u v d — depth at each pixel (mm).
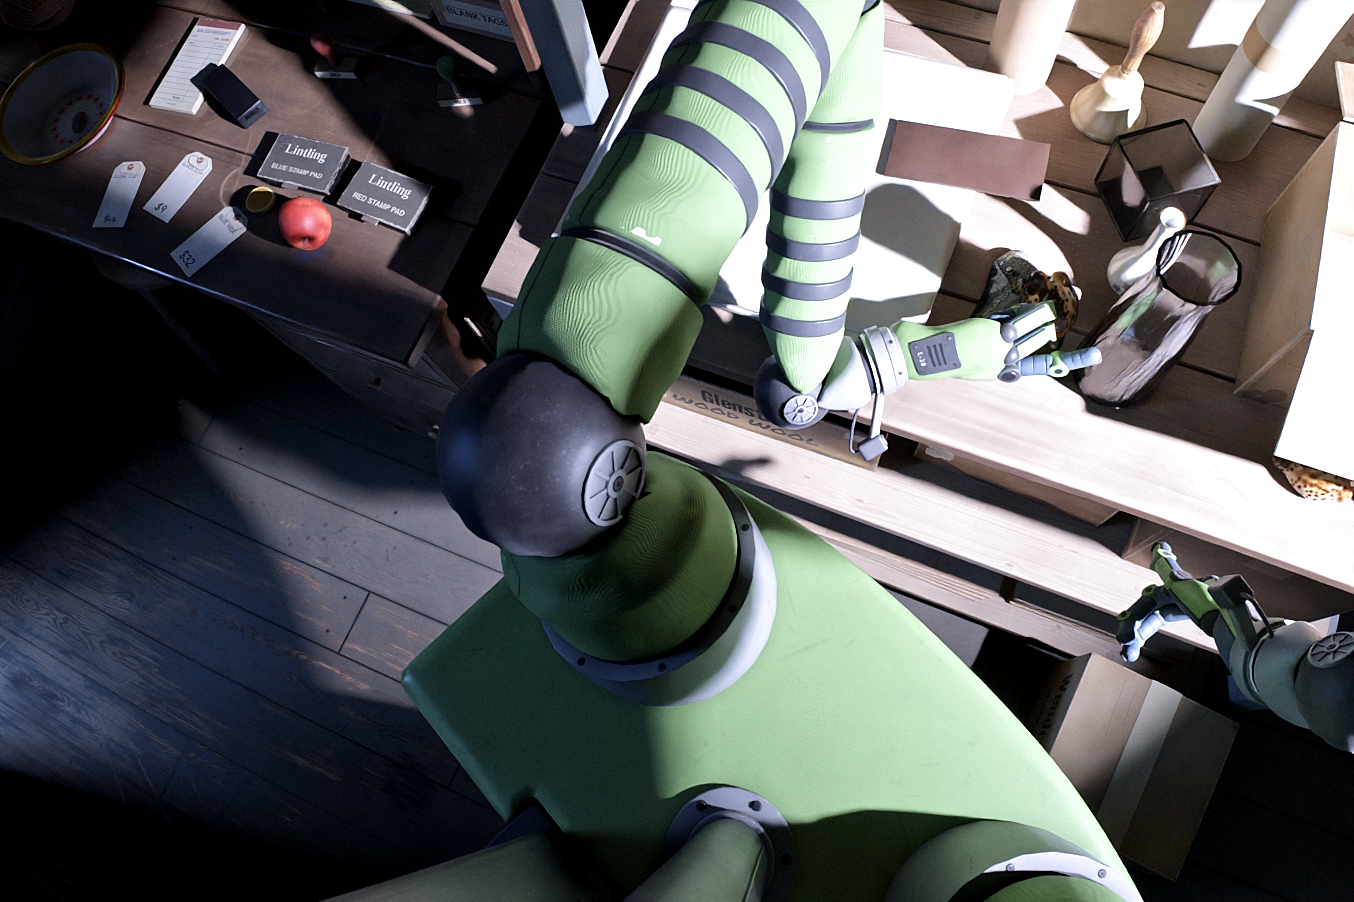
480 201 1146
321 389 1963
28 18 1378
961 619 1643
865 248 910
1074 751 1334
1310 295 723
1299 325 730
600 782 623
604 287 470
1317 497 789
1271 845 1461
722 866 384
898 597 1669
